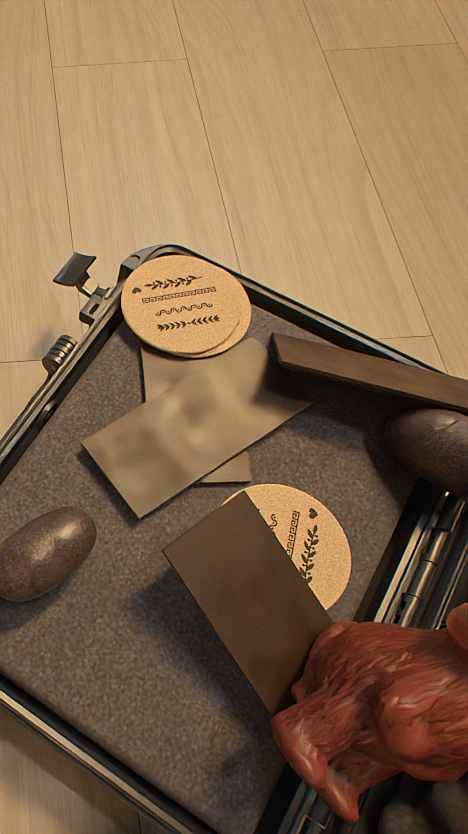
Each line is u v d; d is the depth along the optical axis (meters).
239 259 0.515
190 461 0.349
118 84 0.604
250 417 0.360
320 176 0.550
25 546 0.296
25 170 0.560
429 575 0.325
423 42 0.619
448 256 0.512
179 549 0.291
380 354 0.389
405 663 0.230
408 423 0.332
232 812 0.291
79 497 0.354
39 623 0.327
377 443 0.364
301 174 0.551
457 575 0.310
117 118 0.585
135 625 0.325
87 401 0.379
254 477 0.357
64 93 0.600
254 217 0.533
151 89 0.600
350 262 0.511
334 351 0.376
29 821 0.357
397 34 0.624
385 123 0.575
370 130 0.571
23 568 0.291
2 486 0.361
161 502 0.340
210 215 0.535
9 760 0.370
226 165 0.558
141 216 0.536
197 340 0.379
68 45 0.628
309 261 0.513
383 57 0.611
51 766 0.368
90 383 0.384
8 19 0.647
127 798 0.292
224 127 0.577
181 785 0.296
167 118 0.583
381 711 0.223
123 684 0.314
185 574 0.289
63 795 0.362
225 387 0.368
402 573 0.331
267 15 0.641
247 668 0.287
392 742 0.220
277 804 0.301
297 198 0.540
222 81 0.602
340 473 0.357
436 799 0.245
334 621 0.324
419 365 0.381
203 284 0.395
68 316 0.496
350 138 0.568
